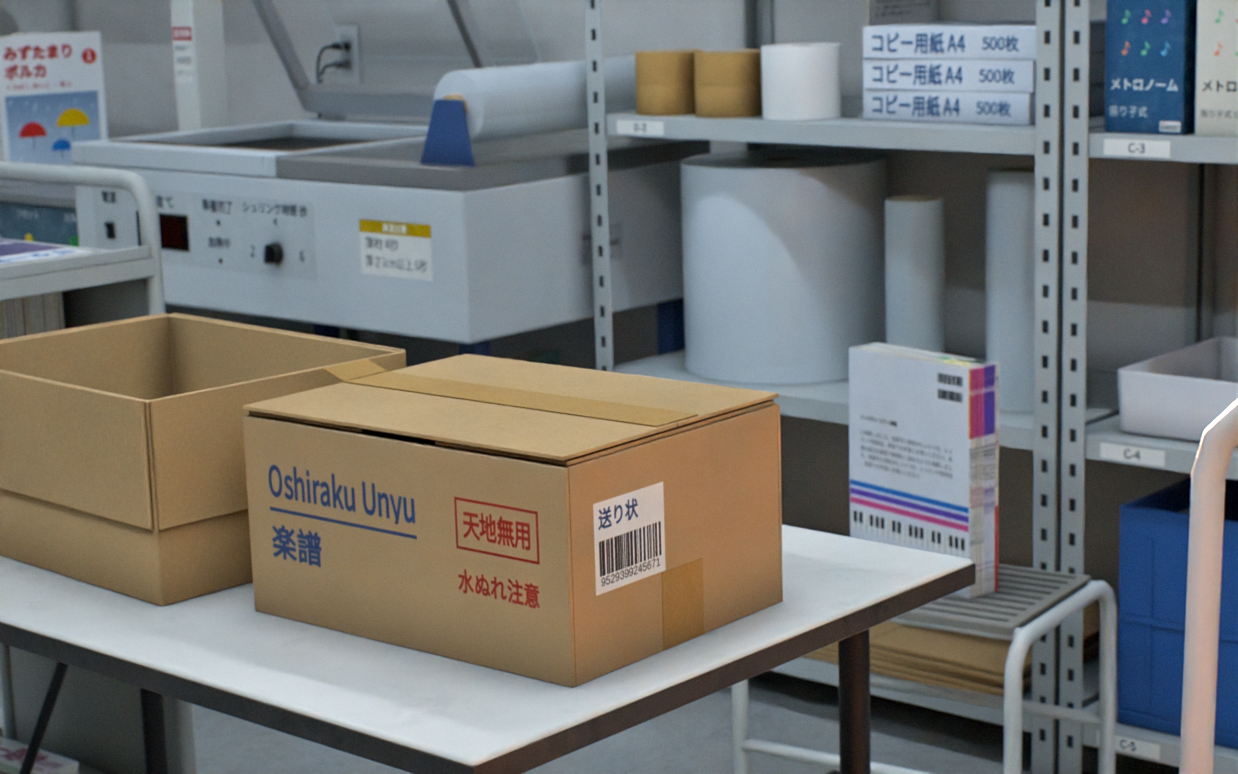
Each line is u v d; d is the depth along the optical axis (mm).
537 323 3723
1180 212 3532
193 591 1876
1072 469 3212
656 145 3899
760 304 3612
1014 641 2842
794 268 3592
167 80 5170
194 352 2232
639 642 1676
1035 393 3233
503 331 3665
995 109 3293
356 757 3518
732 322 3640
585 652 1628
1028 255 3319
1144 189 3567
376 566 1732
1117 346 3646
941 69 3347
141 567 1867
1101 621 3093
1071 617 3255
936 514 3002
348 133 4477
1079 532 3222
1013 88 3271
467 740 1523
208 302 4038
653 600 1684
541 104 3678
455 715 1573
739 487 1753
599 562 1630
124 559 1883
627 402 1765
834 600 1814
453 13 4156
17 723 3164
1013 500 3827
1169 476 3622
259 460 1800
